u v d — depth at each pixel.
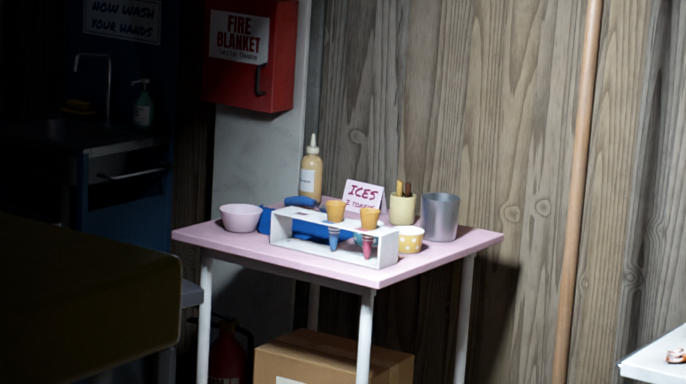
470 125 4.110
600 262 3.974
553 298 4.059
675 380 3.180
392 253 3.533
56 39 4.822
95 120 4.574
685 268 3.860
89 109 4.570
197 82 4.569
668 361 3.241
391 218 3.924
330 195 4.384
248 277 4.383
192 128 4.603
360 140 4.303
